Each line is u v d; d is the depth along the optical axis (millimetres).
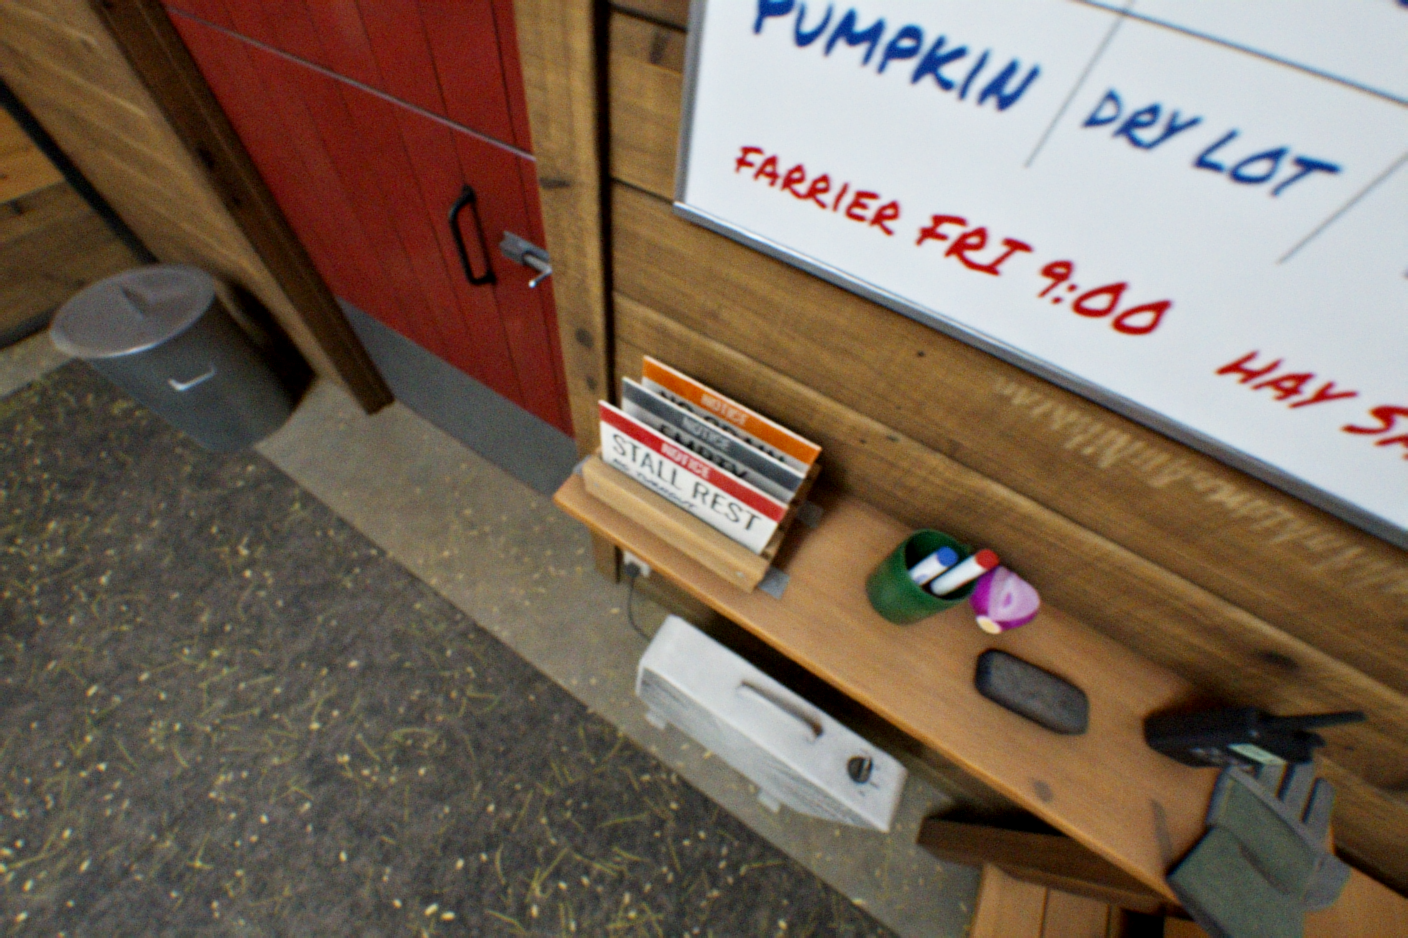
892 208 361
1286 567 390
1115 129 267
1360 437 297
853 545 594
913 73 300
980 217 334
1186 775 479
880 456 562
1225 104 238
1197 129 249
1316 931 411
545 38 408
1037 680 490
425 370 1441
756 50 337
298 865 1086
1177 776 478
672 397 539
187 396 1430
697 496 500
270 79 850
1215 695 530
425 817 1162
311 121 872
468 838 1147
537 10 394
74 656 1269
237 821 1117
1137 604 504
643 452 498
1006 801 1076
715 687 881
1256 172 247
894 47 296
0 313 1759
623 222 527
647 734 1310
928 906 1152
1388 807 498
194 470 1614
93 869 1038
